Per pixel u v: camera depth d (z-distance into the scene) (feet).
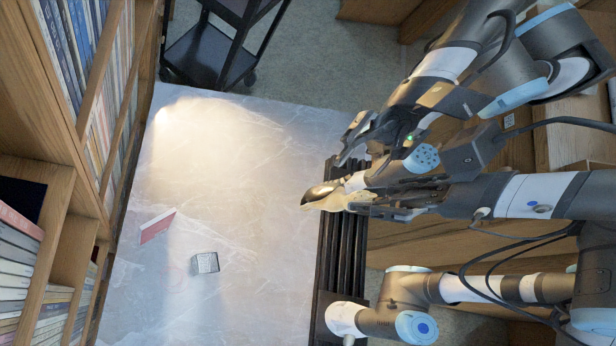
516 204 0.966
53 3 0.907
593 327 0.874
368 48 6.400
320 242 2.649
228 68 4.768
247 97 3.043
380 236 4.367
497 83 1.212
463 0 5.599
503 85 1.199
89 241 2.200
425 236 3.640
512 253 3.450
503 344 5.060
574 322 0.910
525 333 4.884
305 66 6.367
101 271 3.110
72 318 2.086
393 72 6.253
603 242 0.904
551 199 0.896
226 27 6.659
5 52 0.716
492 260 3.795
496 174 1.017
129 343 2.577
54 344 1.880
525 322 4.913
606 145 2.609
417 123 1.368
